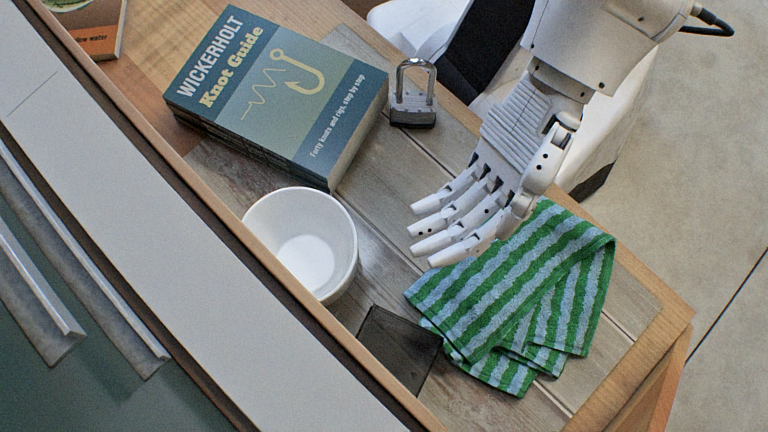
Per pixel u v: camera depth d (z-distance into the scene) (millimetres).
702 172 1549
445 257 459
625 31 398
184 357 421
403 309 644
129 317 316
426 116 677
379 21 1227
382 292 649
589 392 619
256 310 422
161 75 729
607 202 1518
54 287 306
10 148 468
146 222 440
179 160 447
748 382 1380
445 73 1113
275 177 686
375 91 658
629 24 406
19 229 328
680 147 1570
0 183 350
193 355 412
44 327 224
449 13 1236
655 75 1637
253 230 607
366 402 405
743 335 1417
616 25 392
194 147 700
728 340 1413
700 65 1652
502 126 467
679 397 1370
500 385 610
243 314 421
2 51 486
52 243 339
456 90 1107
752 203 1525
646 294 652
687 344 646
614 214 1509
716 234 1497
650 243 1487
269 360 412
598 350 633
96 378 256
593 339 637
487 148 483
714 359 1398
